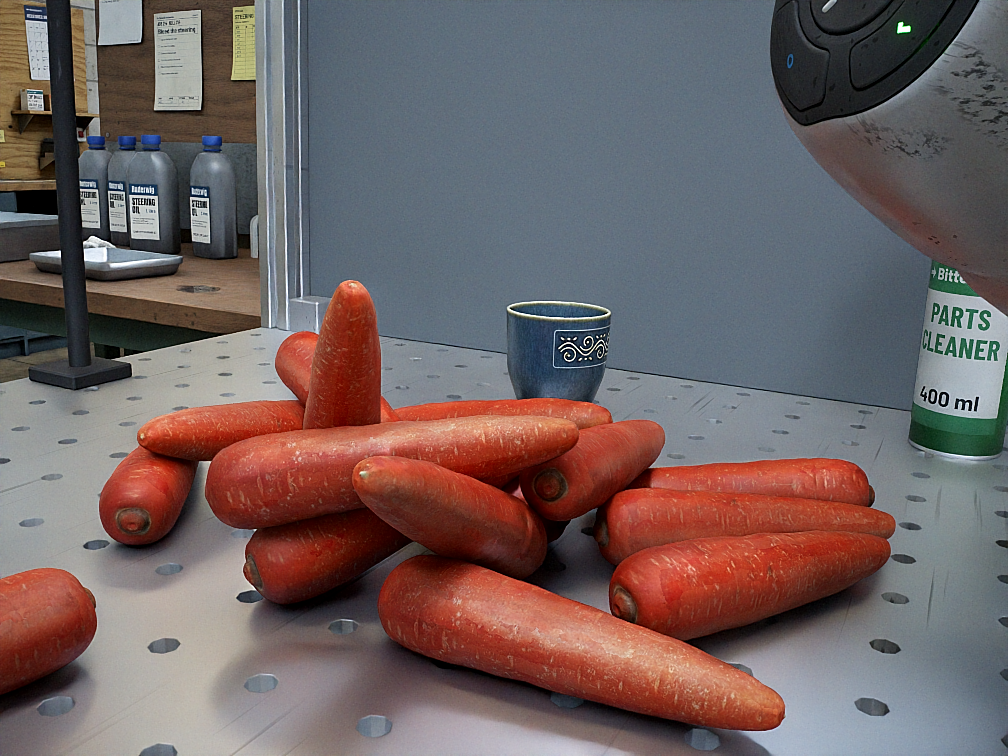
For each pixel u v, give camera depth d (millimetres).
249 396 725
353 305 359
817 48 214
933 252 252
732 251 794
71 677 330
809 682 346
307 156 981
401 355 894
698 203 799
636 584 351
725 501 436
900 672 354
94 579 407
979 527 505
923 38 188
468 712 321
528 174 869
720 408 740
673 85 789
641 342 849
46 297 1386
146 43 1996
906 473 594
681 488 488
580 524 493
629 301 847
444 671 346
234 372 802
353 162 959
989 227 225
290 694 327
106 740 295
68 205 719
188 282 1441
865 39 200
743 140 771
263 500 362
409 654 357
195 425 468
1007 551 473
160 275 1505
